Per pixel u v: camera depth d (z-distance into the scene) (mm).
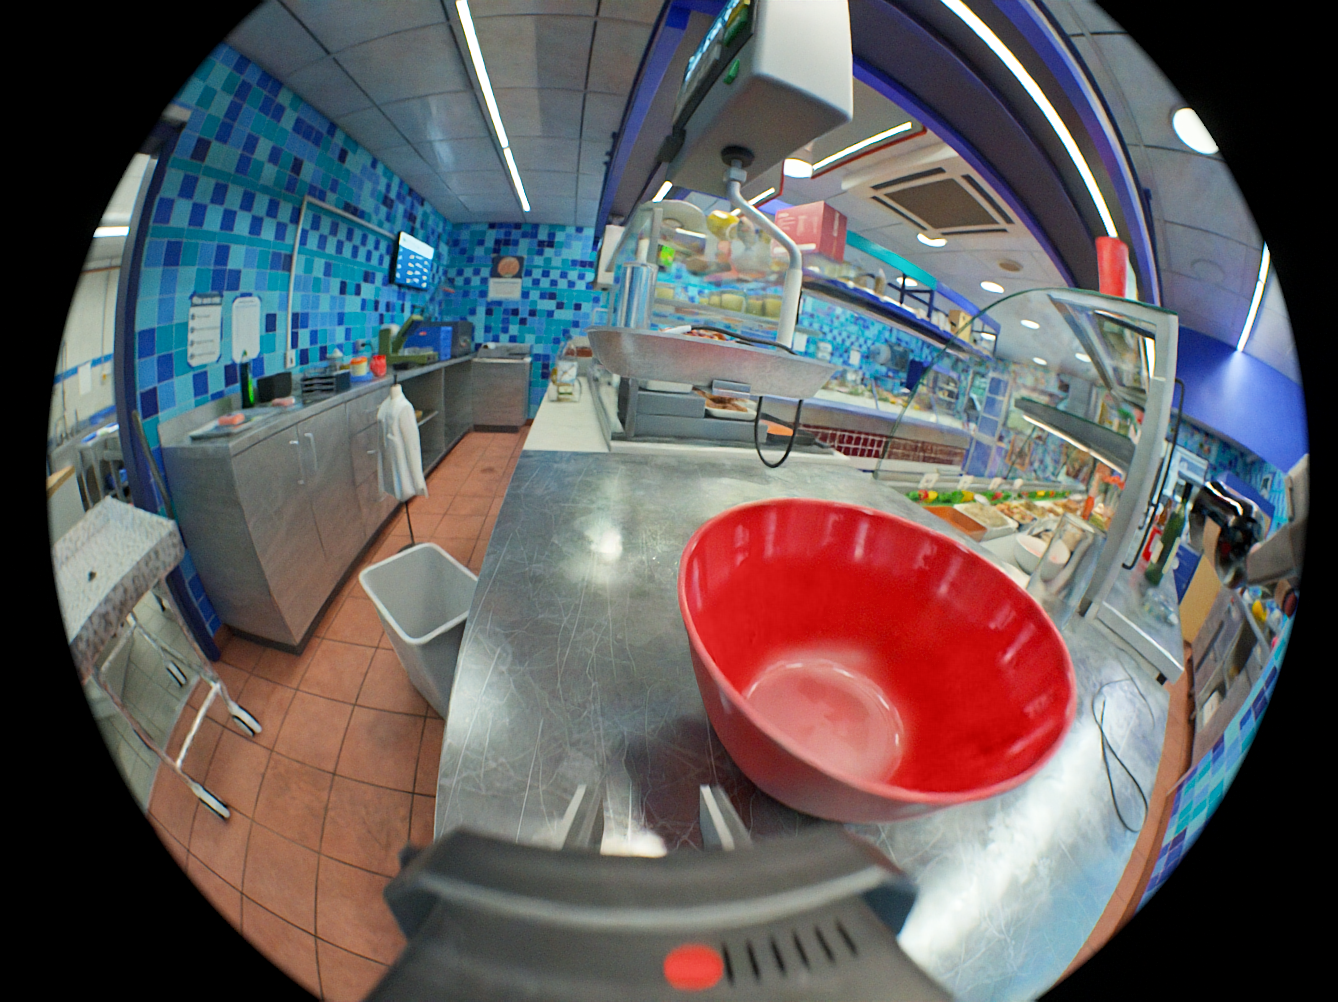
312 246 1082
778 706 267
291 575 824
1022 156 368
